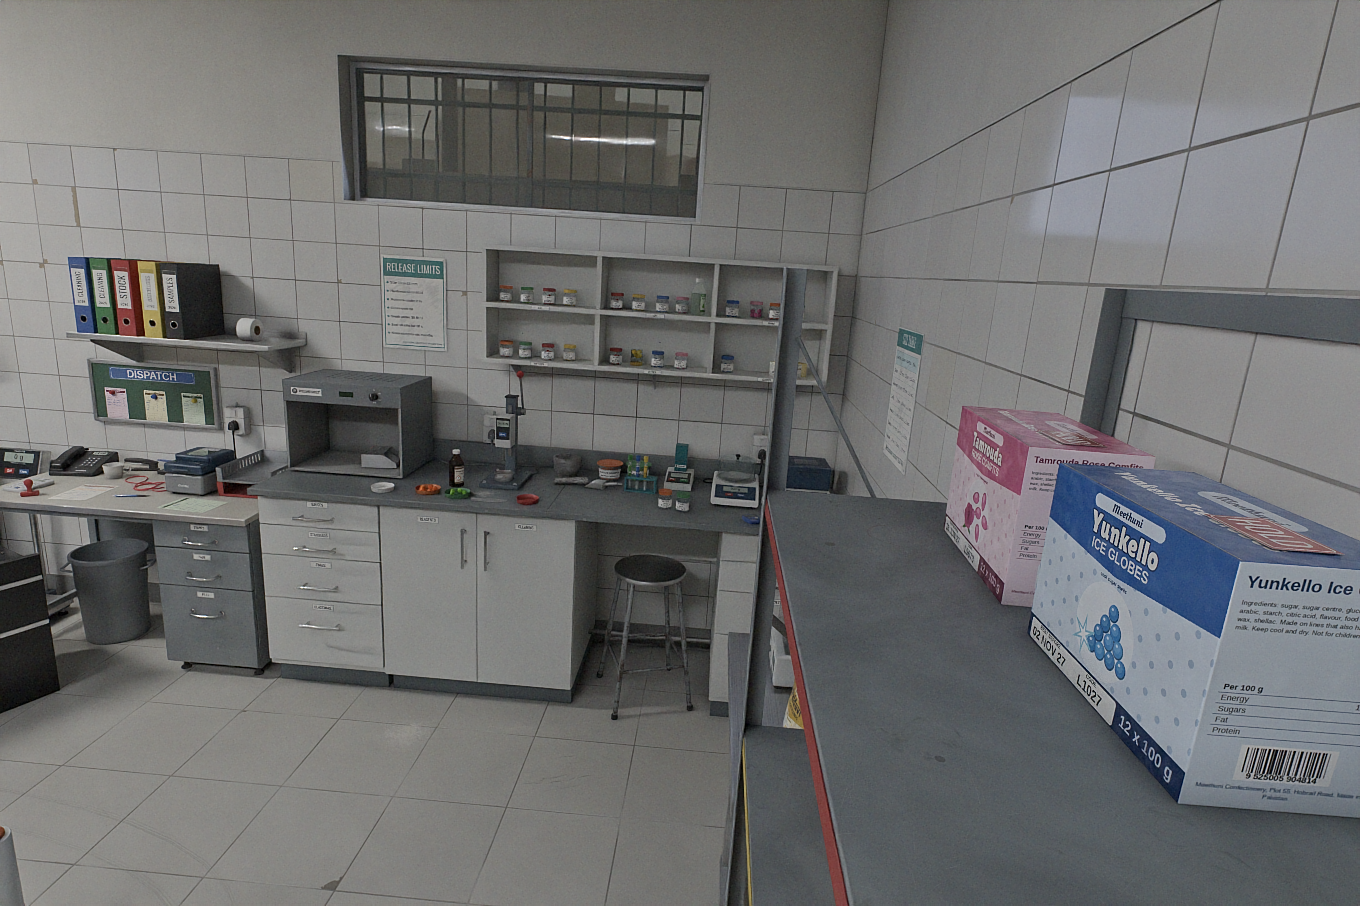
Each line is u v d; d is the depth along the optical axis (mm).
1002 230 1572
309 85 3174
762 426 3408
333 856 2294
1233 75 879
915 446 2113
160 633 3517
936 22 2234
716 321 3108
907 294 2329
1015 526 767
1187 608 496
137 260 3230
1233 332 846
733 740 1533
